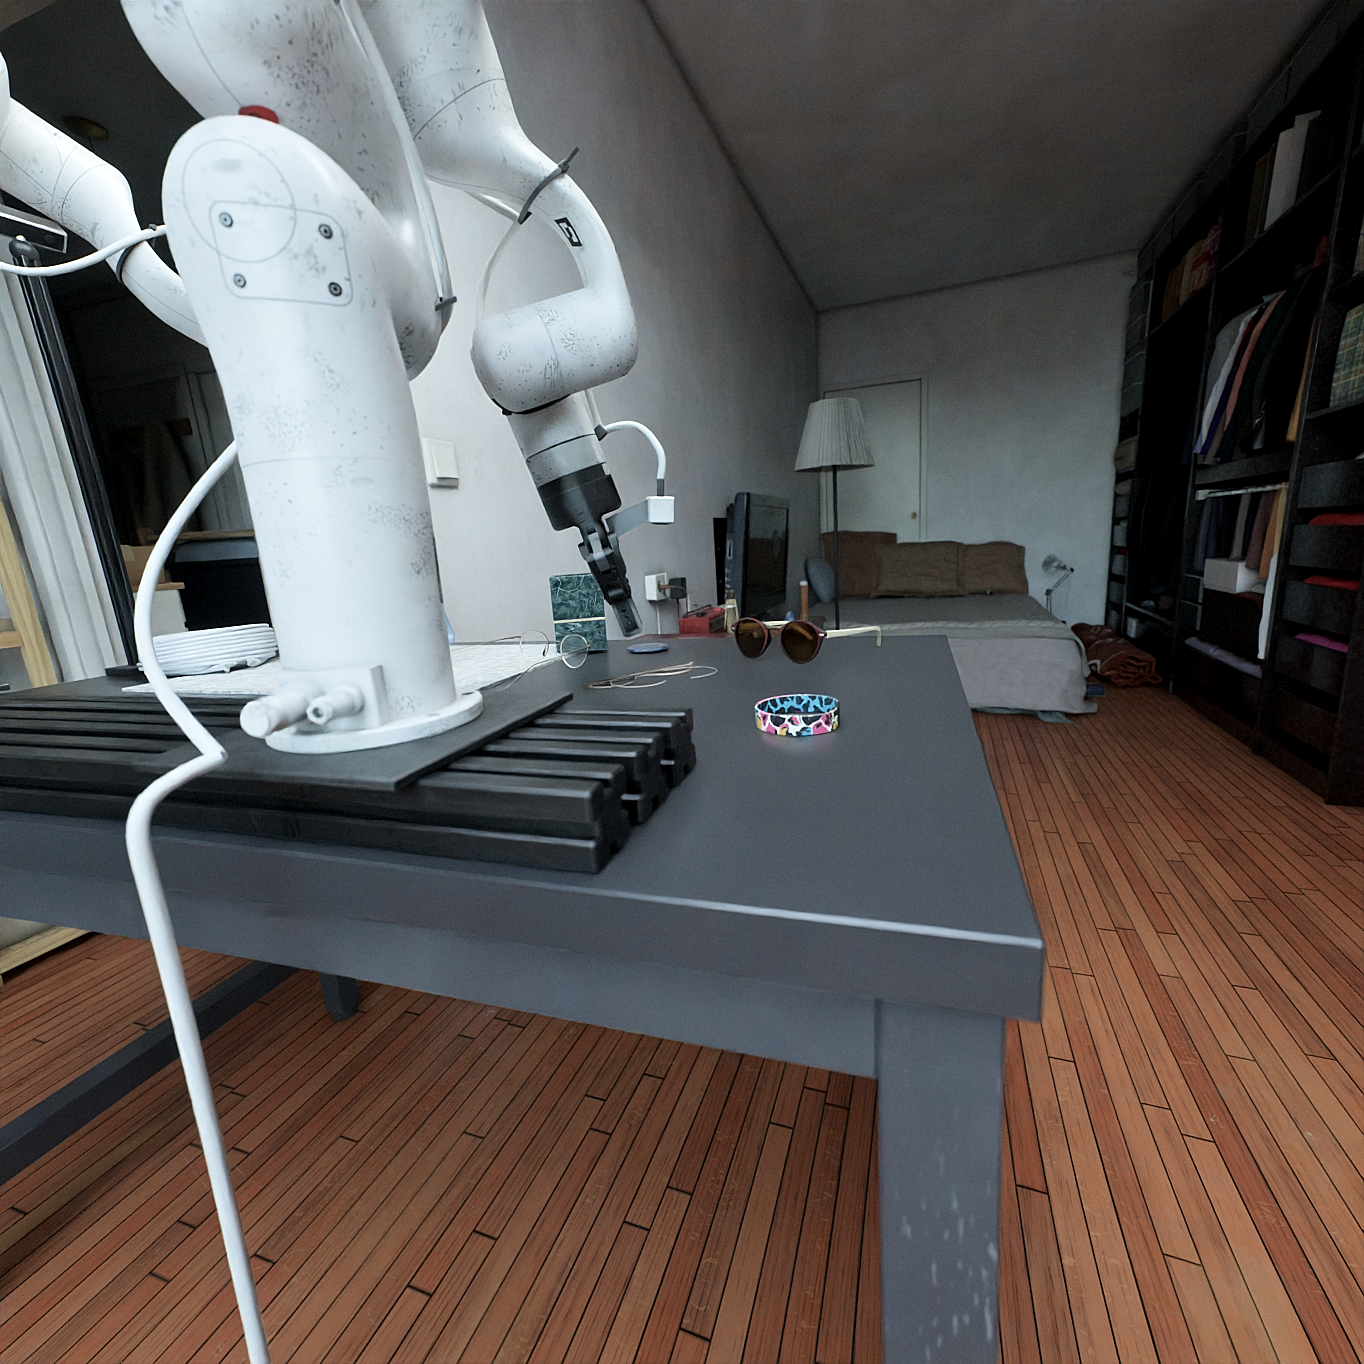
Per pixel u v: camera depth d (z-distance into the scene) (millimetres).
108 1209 1024
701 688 665
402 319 395
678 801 381
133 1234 983
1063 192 3448
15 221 886
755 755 452
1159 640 3623
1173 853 1840
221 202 308
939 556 4853
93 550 1691
